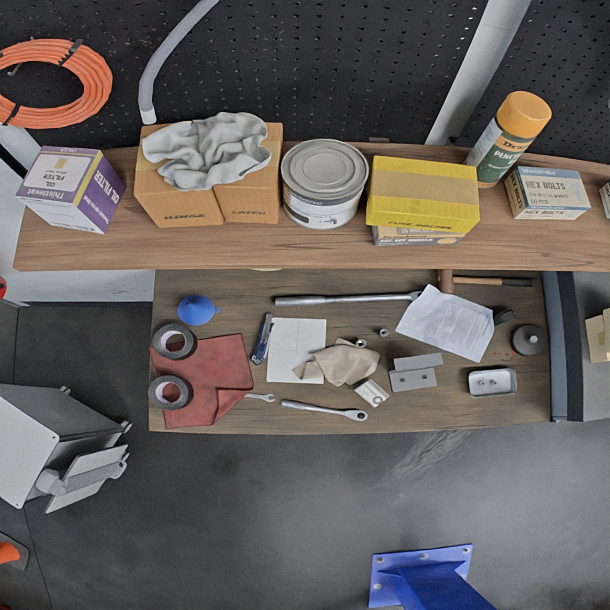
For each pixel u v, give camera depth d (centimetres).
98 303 243.9
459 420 153.2
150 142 59.1
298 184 62.9
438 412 153.9
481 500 227.6
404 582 194.6
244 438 237.0
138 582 212.1
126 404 240.7
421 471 232.6
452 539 221.6
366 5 47.0
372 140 81.5
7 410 154.5
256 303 163.1
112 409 239.8
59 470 157.1
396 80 64.1
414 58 58.2
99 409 239.7
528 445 235.3
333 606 210.0
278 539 222.6
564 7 39.8
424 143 83.3
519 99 54.8
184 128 60.5
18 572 207.5
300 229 74.2
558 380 151.4
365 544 221.7
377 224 68.6
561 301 151.7
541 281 165.9
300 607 209.8
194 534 222.6
